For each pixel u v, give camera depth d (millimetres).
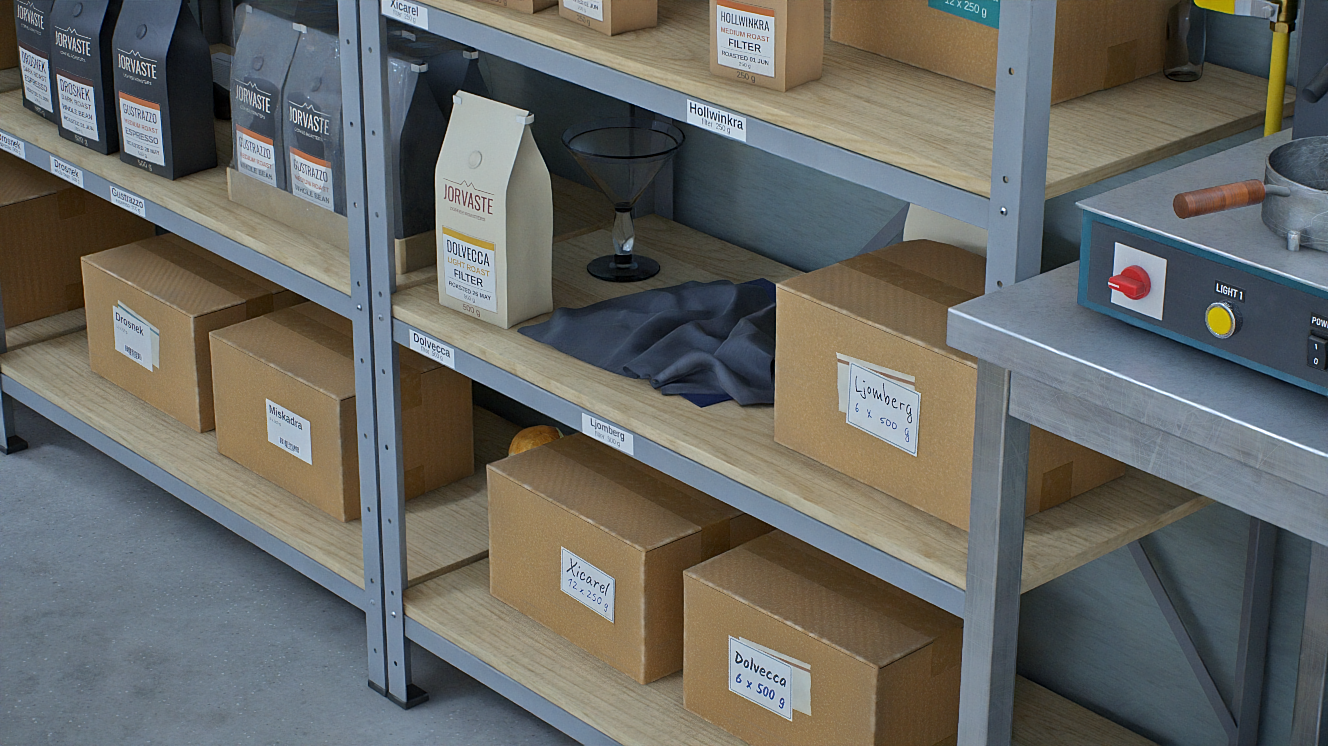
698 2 2994
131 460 3856
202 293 3868
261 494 3690
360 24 3147
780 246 3412
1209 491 2205
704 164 3479
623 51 2827
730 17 2707
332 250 3413
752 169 3412
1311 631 2861
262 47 3473
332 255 3398
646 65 2784
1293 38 2745
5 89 4011
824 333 2798
